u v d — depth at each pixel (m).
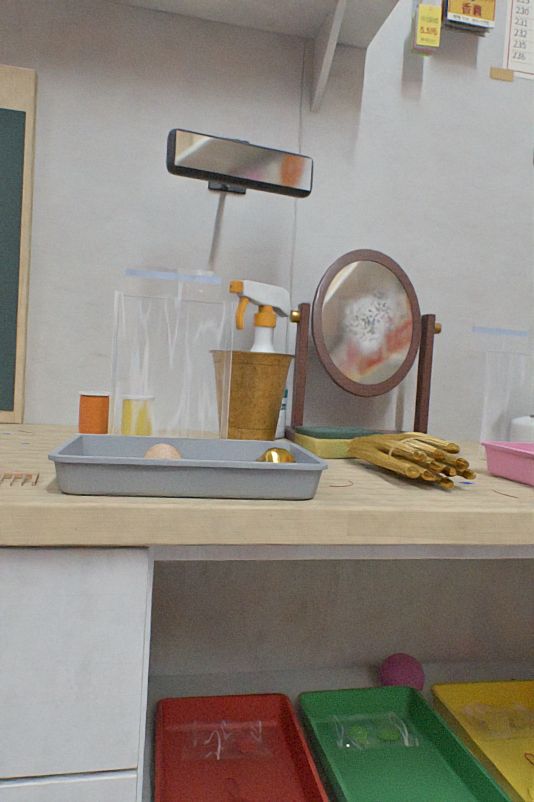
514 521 0.467
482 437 1.012
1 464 0.524
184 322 0.898
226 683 0.897
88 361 0.873
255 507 0.424
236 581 0.928
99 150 0.859
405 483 0.553
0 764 0.410
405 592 0.988
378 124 0.942
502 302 1.005
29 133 0.820
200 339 0.905
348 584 0.967
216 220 0.899
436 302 0.980
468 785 0.689
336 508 0.437
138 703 0.427
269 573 0.938
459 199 0.978
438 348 0.986
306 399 0.944
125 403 0.711
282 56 0.905
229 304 0.910
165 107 0.874
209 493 0.434
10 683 0.408
